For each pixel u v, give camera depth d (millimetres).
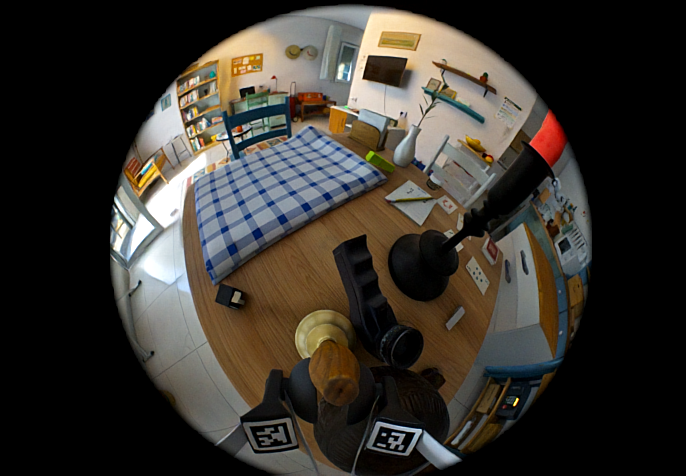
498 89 403
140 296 387
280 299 185
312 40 994
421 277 209
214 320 143
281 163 319
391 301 214
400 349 116
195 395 281
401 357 115
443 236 206
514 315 372
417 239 247
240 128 1095
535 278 343
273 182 279
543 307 234
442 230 320
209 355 513
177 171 1225
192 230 197
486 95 562
